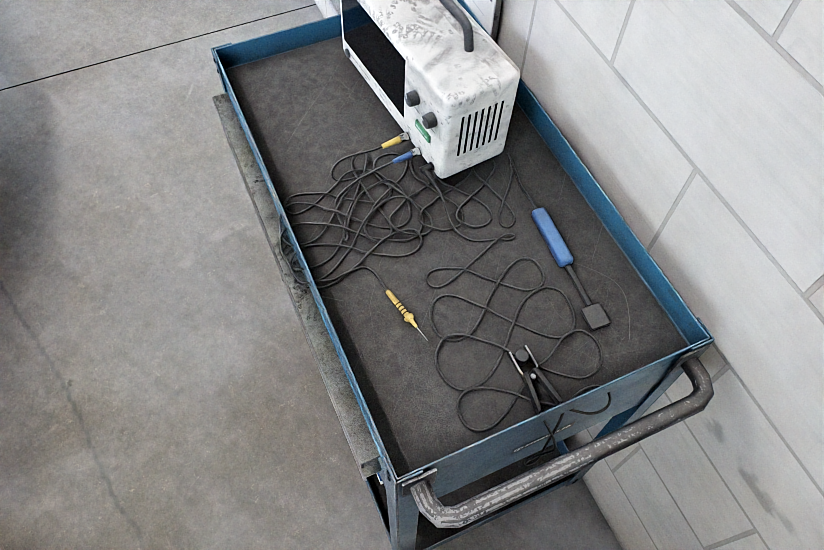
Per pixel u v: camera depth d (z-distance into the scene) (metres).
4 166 2.115
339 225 0.976
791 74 0.674
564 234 0.993
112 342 1.817
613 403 0.948
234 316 1.863
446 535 1.458
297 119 1.099
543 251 0.977
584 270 0.962
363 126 1.094
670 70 0.838
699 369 0.866
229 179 2.105
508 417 0.850
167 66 2.353
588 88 1.022
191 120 2.227
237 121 1.109
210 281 1.918
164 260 1.951
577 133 1.099
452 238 0.986
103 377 1.766
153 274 1.926
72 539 1.563
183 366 1.785
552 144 1.071
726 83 0.759
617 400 0.942
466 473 0.909
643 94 0.904
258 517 1.595
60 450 1.667
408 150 1.070
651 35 0.848
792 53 0.665
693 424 1.082
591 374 0.877
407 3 0.979
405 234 0.988
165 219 2.024
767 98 0.713
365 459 0.831
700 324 0.874
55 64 2.348
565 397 0.865
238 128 1.102
